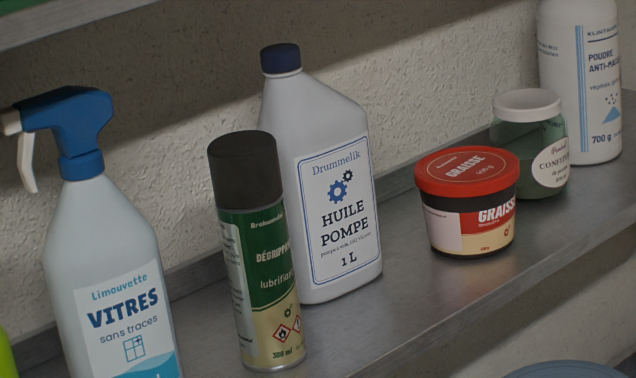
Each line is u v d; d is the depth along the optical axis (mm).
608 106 1253
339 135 1012
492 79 1344
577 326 1581
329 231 1031
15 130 810
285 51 976
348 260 1052
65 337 877
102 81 999
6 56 930
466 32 1297
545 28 1238
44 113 816
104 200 856
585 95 1242
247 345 949
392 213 1220
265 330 936
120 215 864
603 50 1227
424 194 1094
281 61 975
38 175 976
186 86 1060
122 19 998
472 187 1058
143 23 1014
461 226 1081
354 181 1035
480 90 1334
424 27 1250
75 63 977
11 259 974
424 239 1152
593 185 1224
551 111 1167
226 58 1083
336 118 1007
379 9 1200
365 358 955
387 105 1238
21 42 679
